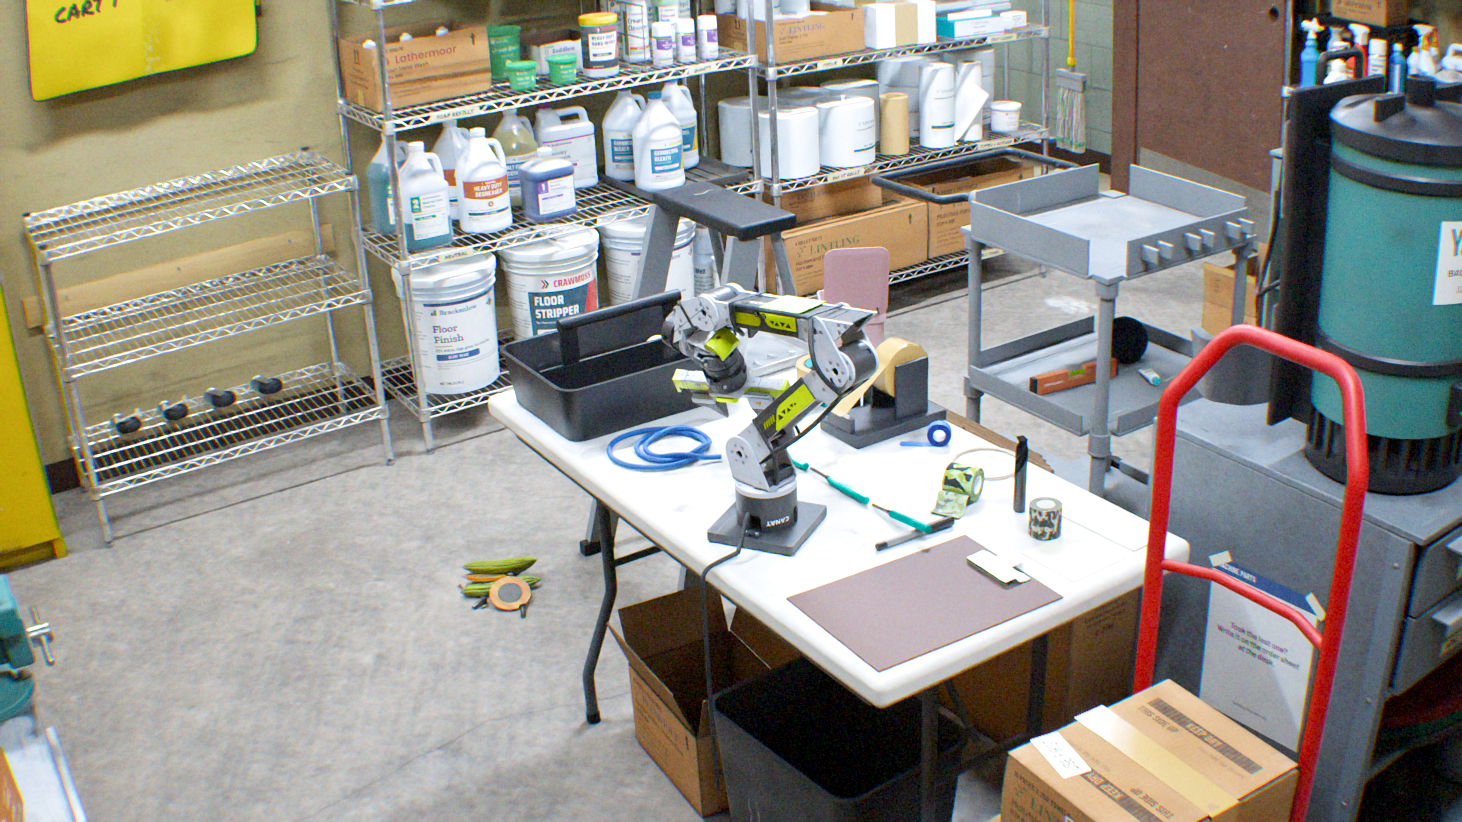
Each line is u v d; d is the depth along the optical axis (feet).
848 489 7.841
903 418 8.567
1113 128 21.192
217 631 11.228
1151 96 20.087
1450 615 6.455
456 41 13.439
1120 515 7.491
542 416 8.861
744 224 10.518
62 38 11.994
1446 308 6.138
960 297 17.571
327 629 11.253
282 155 13.851
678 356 9.301
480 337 14.181
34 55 11.853
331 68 13.954
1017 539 7.344
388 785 9.414
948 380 15.300
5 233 12.558
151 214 12.236
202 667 10.739
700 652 9.823
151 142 13.143
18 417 11.702
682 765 9.112
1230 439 7.204
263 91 13.632
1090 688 9.003
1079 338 11.329
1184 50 19.176
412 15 14.250
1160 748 5.861
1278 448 7.079
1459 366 6.263
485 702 10.312
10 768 4.958
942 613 6.729
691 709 9.955
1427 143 5.842
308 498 13.375
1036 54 23.039
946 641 6.511
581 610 11.447
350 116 13.607
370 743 9.855
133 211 12.326
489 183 13.829
